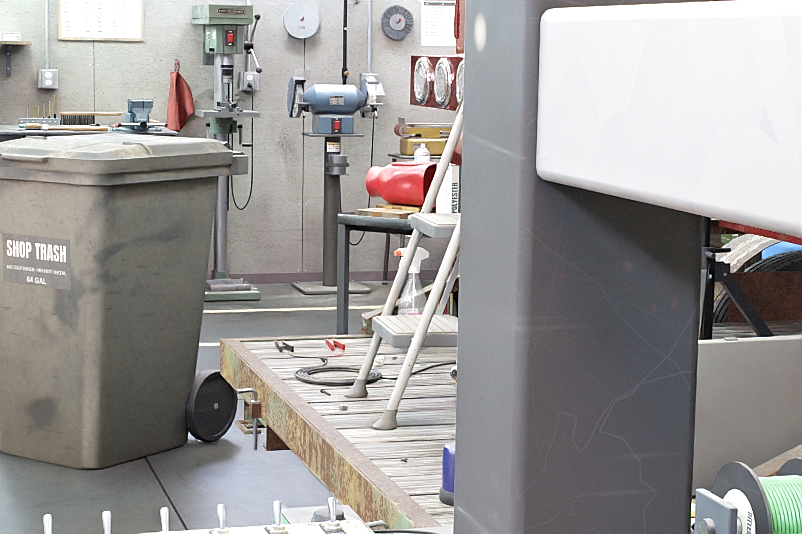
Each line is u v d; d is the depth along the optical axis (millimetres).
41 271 5333
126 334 5355
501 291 254
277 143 9473
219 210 9110
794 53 173
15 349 5439
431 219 3926
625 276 250
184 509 4918
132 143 5354
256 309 8623
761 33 179
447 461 3171
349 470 3462
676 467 257
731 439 3027
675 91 199
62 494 5056
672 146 201
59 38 9056
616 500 255
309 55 9460
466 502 271
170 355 5553
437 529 1760
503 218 252
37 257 5336
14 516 4814
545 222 246
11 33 8850
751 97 182
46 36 9019
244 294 8895
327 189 9248
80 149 5290
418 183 6472
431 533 1739
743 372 2980
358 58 9542
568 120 232
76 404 5316
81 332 5268
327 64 9496
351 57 9530
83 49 9105
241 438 5812
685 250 253
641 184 209
